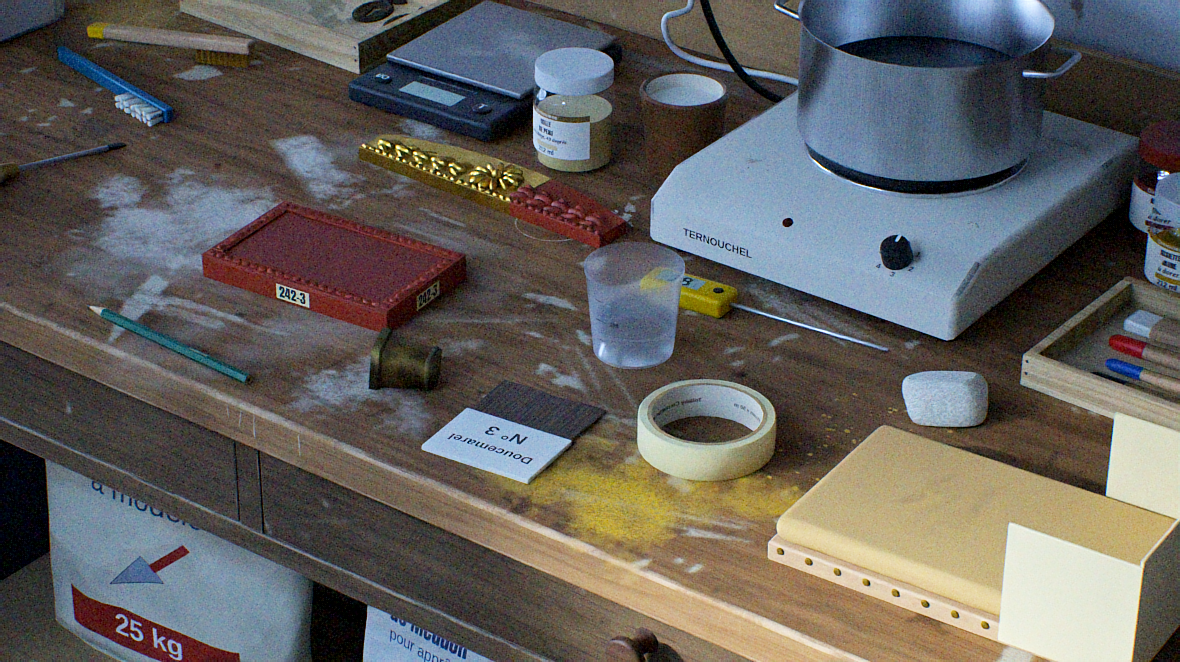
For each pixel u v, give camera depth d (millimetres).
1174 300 2091
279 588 2774
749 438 1918
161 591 2837
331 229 2192
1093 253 2201
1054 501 1839
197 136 2375
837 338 2086
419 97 2390
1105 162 2199
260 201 2272
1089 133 2243
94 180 2304
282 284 2121
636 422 1983
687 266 2181
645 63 2505
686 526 1870
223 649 2825
